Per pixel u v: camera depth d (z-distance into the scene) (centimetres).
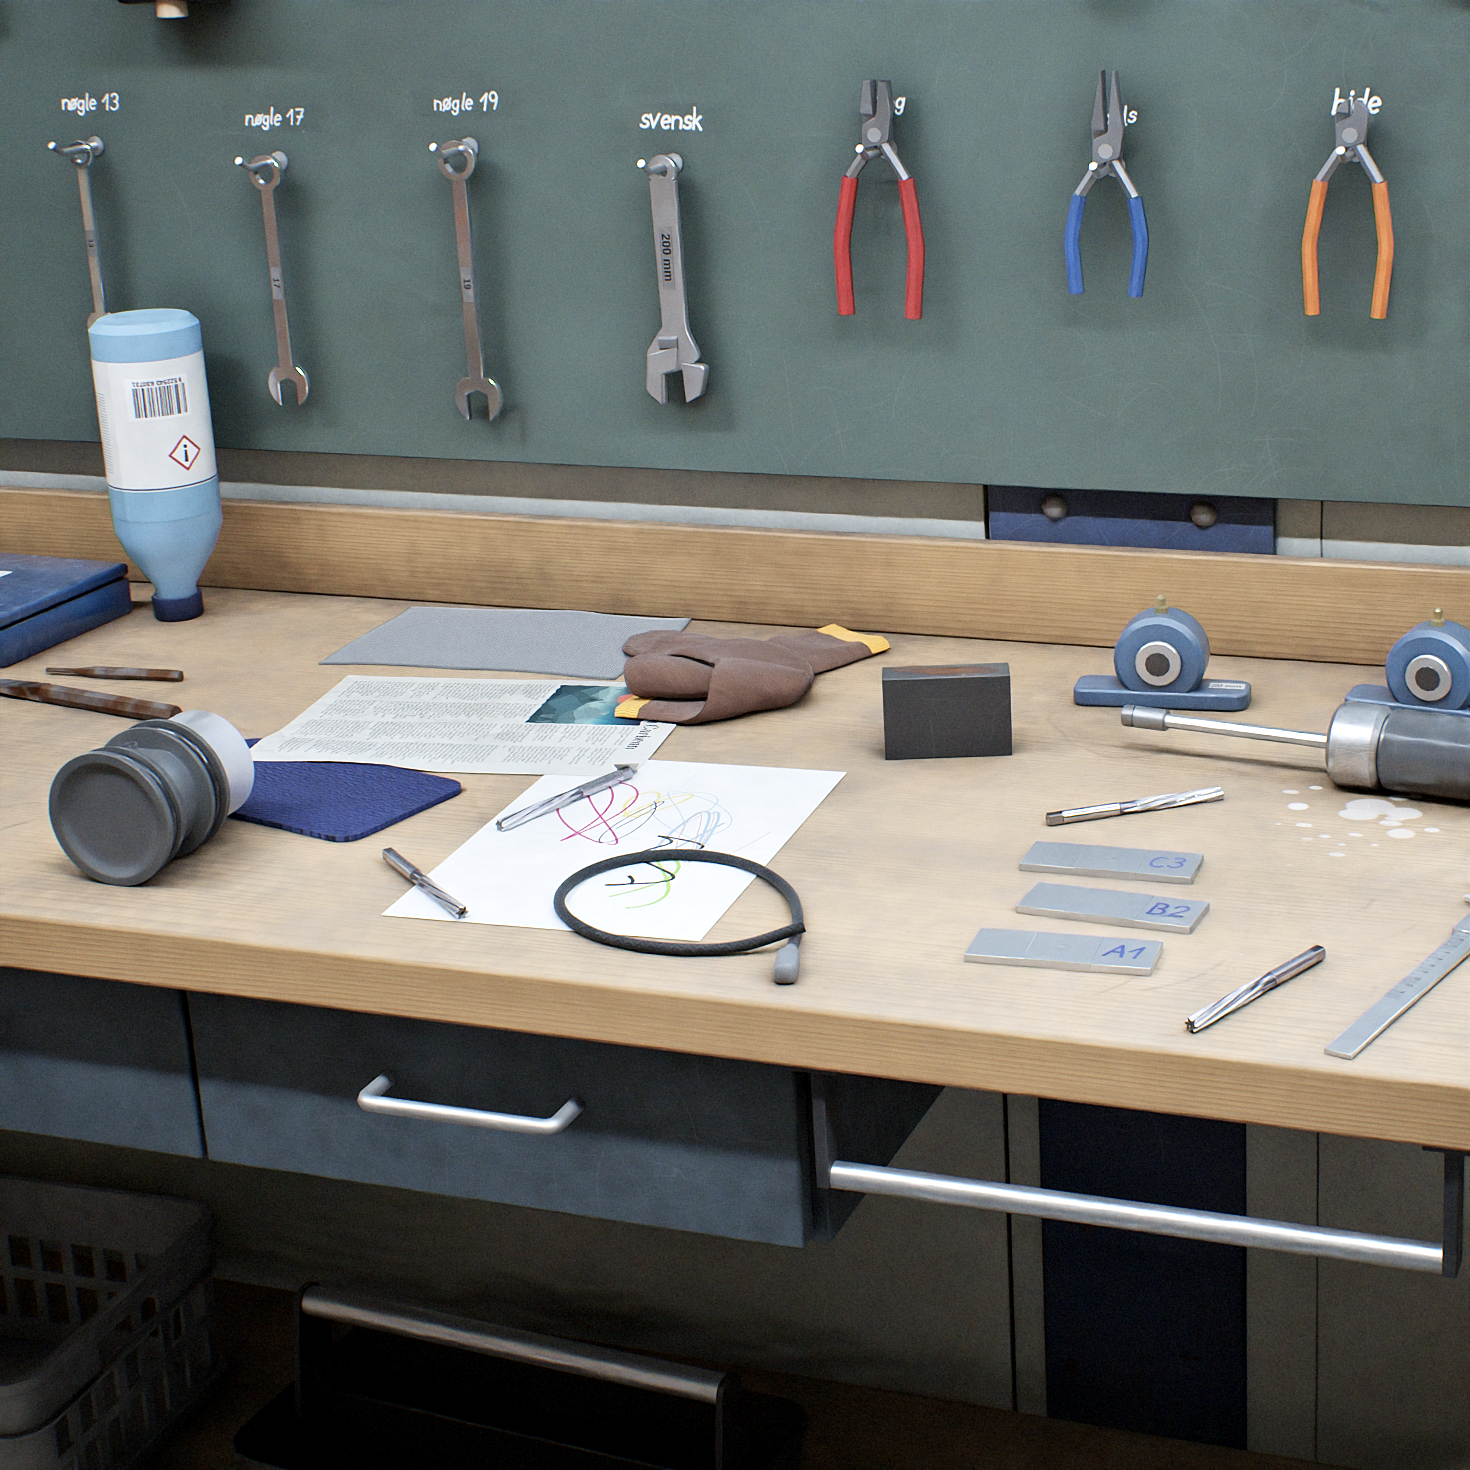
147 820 173.0
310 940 165.2
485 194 221.0
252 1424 221.3
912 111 206.6
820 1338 246.6
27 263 238.2
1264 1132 225.1
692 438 221.0
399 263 225.6
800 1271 245.2
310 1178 261.7
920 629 219.8
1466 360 197.8
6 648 221.3
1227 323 203.0
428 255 224.4
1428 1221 222.4
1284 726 195.4
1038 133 203.7
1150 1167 229.3
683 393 220.1
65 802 174.7
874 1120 169.6
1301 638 209.0
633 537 226.4
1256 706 199.9
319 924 167.5
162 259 233.3
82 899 173.0
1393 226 196.7
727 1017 155.2
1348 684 203.9
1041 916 164.2
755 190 212.8
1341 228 198.1
